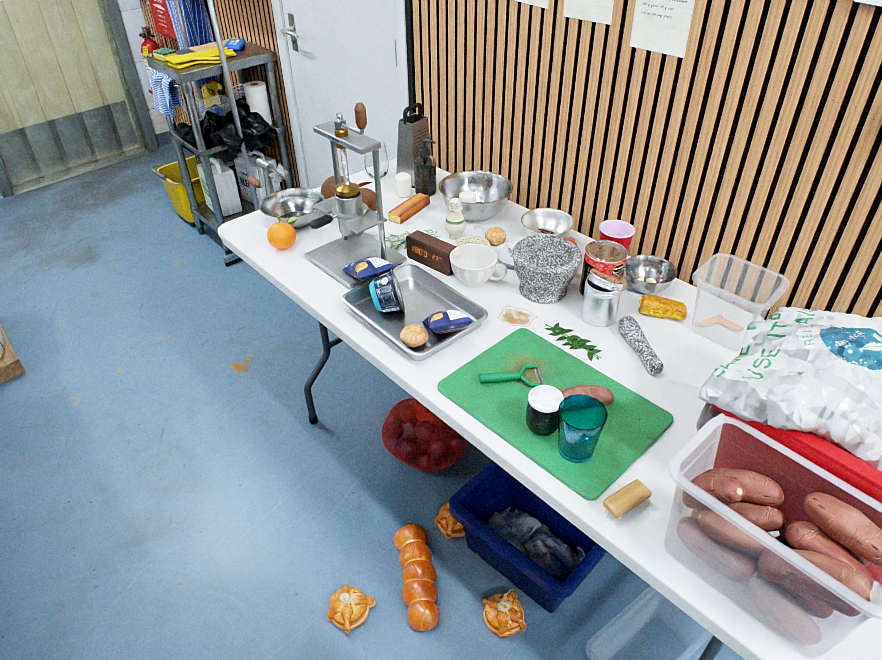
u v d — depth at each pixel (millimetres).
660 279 1583
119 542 1839
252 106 2853
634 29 1464
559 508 1097
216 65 2574
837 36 1161
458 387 1281
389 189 2005
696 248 1605
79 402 2298
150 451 2115
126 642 1605
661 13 1398
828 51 1184
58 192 3668
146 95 3929
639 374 1324
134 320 2685
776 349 985
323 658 1578
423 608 1627
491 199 1916
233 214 3085
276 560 1796
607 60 1556
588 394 1212
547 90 1745
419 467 1999
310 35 2483
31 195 3645
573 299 1534
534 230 1792
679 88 1449
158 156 4051
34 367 2451
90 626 1637
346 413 2250
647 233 1699
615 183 1706
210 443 2142
